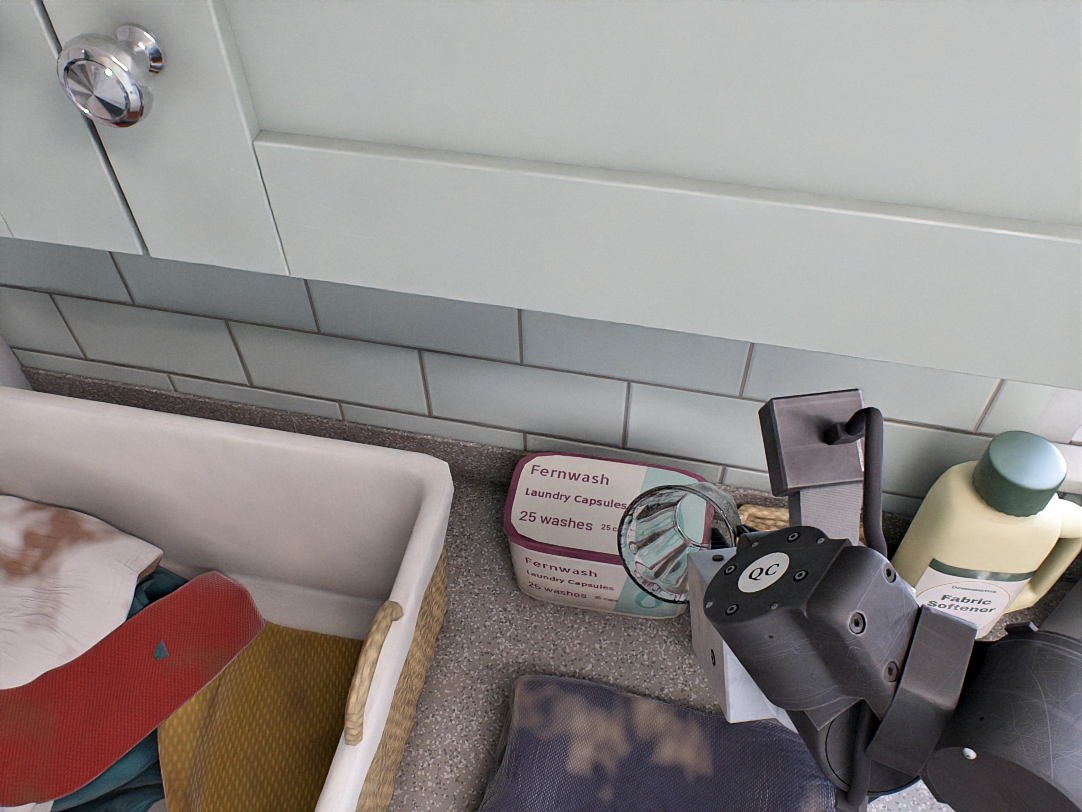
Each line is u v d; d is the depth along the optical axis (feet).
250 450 2.477
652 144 0.979
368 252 1.162
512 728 2.419
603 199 1.017
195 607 2.630
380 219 1.115
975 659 1.118
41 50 1.035
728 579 1.230
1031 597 2.599
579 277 1.112
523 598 2.928
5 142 1.159
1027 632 1.049
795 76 0.885
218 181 1.127
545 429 2.960
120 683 2.437
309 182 1.096
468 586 2.961
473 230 1.094
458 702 2.705
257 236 1.184
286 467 2.497
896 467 2.712
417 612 2.231
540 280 1.131
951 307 1.018
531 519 2.698
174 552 2.956
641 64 0.913
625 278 1.097
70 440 2.630
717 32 0.870
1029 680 0.987
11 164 1.187
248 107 1.051
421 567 2.184
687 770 2.453
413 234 1.121
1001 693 0.992
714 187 0.989
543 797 2.388
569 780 2.436
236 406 3.240
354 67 0.991
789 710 1.292
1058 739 0.931
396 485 2.448
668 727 2.483
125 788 2.462
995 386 2.386
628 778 2.453
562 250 1.086
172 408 3.346
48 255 2.871
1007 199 0.930
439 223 1.098
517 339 2.671
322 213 1.129
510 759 2.382
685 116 0.945
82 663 2.421
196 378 3.194
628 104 0.950
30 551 2.599
